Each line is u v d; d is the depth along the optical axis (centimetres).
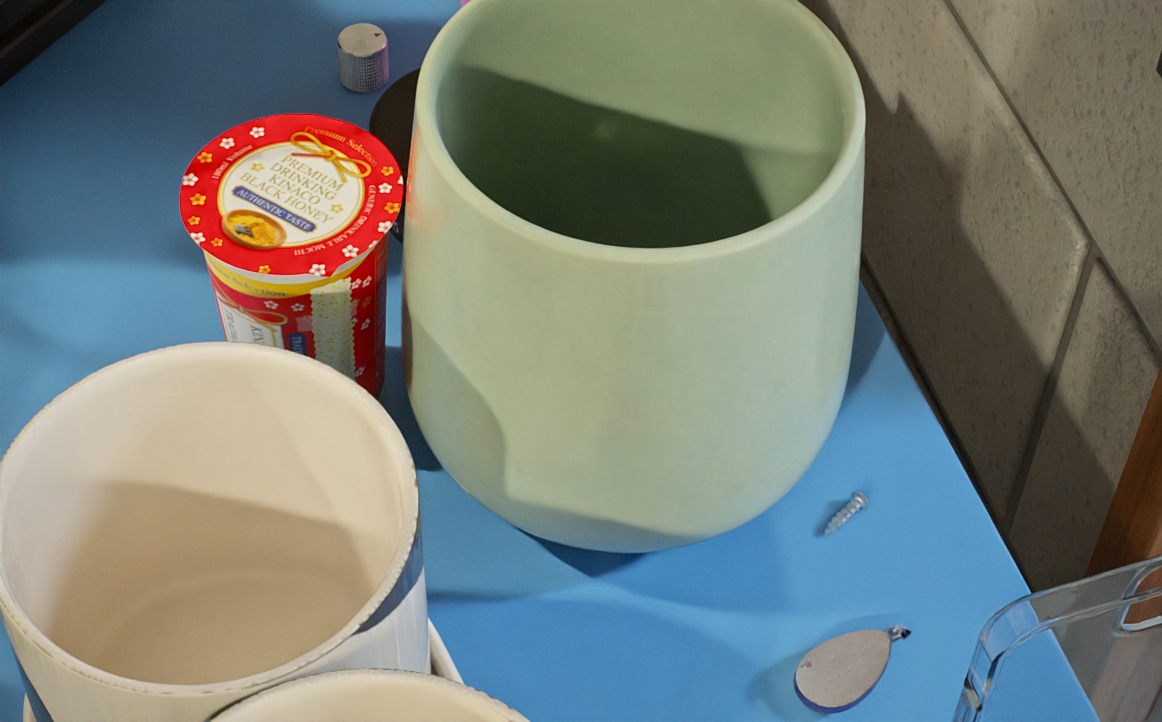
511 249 61.1
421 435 76.1
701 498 67.7
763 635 71.2
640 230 78.3
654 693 69.7
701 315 61.7
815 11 111.8
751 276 61.3
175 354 62.2
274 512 68.1
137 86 86.9
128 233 81.8
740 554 73.2
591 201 77.5
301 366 62.0
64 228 81.9
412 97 80.7
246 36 89.0
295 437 64.6
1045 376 94.0
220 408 64.1
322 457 64.8
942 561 73.3
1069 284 89.4
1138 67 79.2
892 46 102.6
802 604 72.0
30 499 60.9
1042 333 92.8
